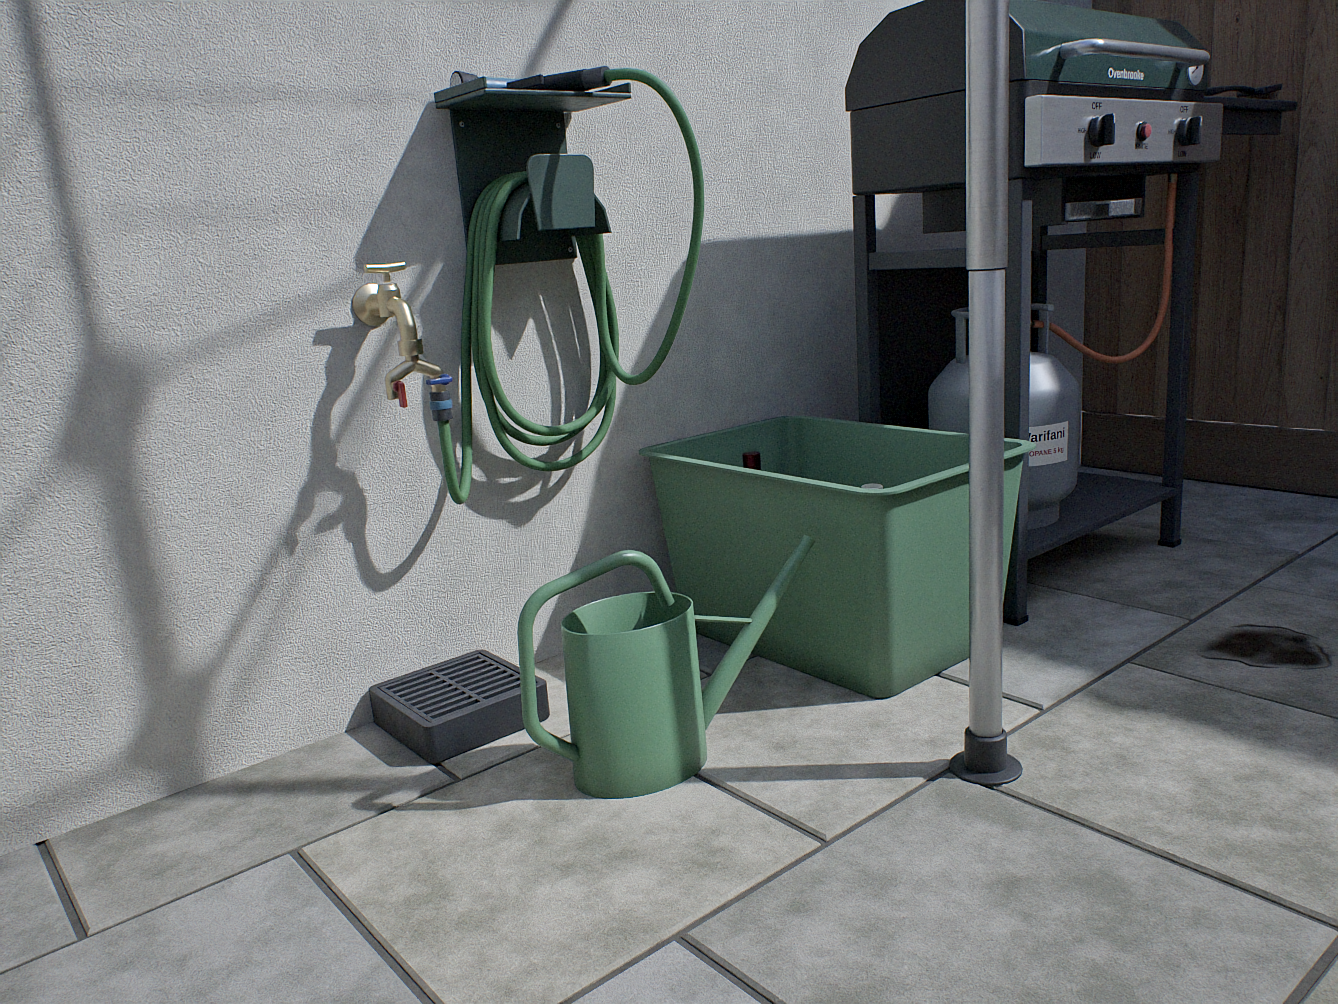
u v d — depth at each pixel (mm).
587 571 1278
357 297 1463
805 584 1567
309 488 1466
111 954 1081
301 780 1418
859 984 958
